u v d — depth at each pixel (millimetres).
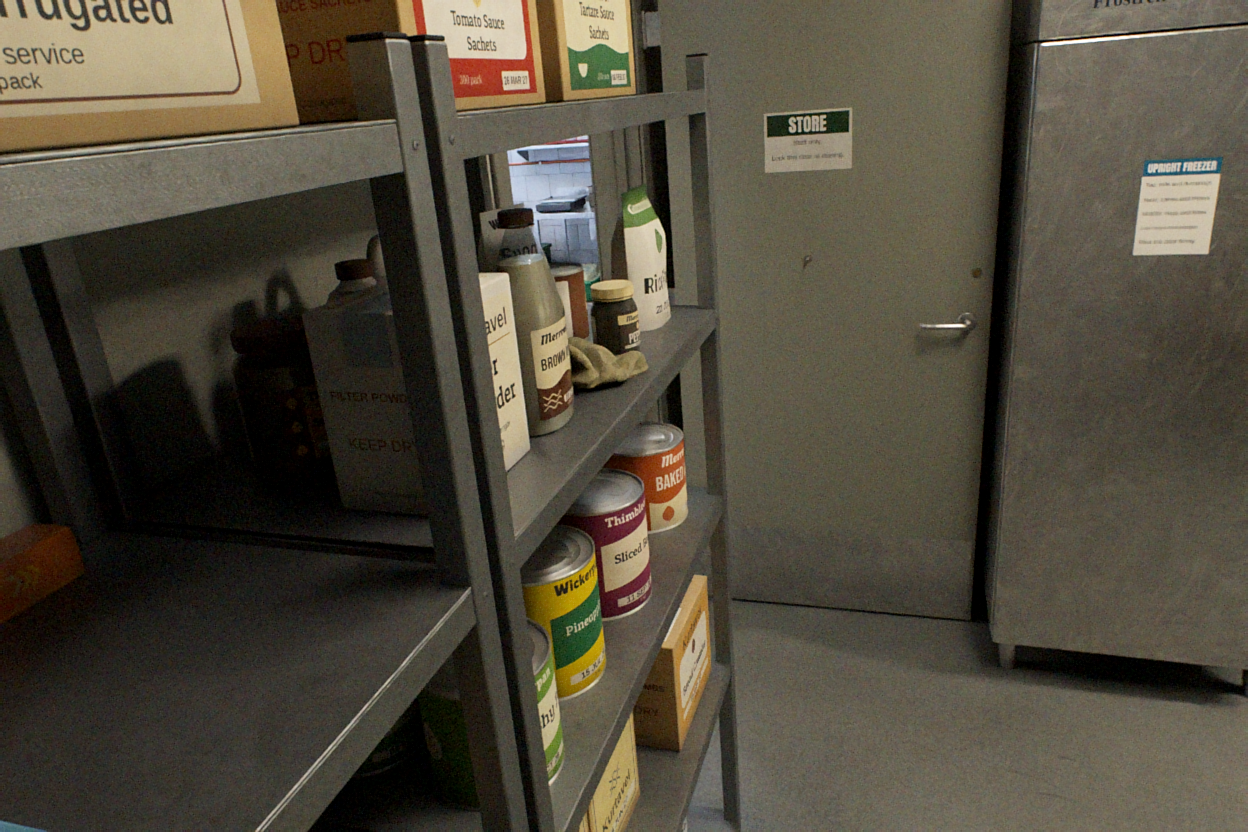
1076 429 2183
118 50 433
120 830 488
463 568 701
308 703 581
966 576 2754
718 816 1942
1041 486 2260
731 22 2381
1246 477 2103
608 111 973
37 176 347
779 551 2913
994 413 2619
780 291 2604
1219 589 2216
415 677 630
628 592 1280
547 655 959
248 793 507
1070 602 2346
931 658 2656
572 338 1251
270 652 640
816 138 2423
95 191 372
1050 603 2364
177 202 413
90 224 370
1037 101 1958
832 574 2887
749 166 2502
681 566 1411
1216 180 1908
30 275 802
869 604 2887
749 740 2385
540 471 914
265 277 1117
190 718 576
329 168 518
